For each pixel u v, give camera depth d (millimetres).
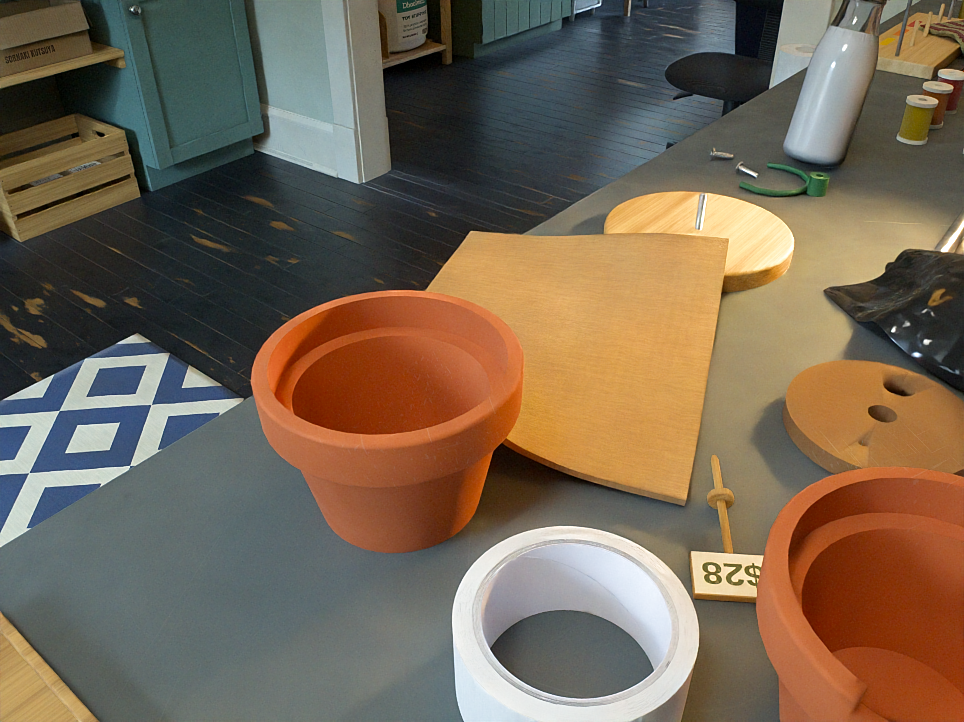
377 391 477
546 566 379
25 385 2002
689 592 406
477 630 334
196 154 2939
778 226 697
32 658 363
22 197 2589
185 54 2774
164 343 2146
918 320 558
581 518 448
